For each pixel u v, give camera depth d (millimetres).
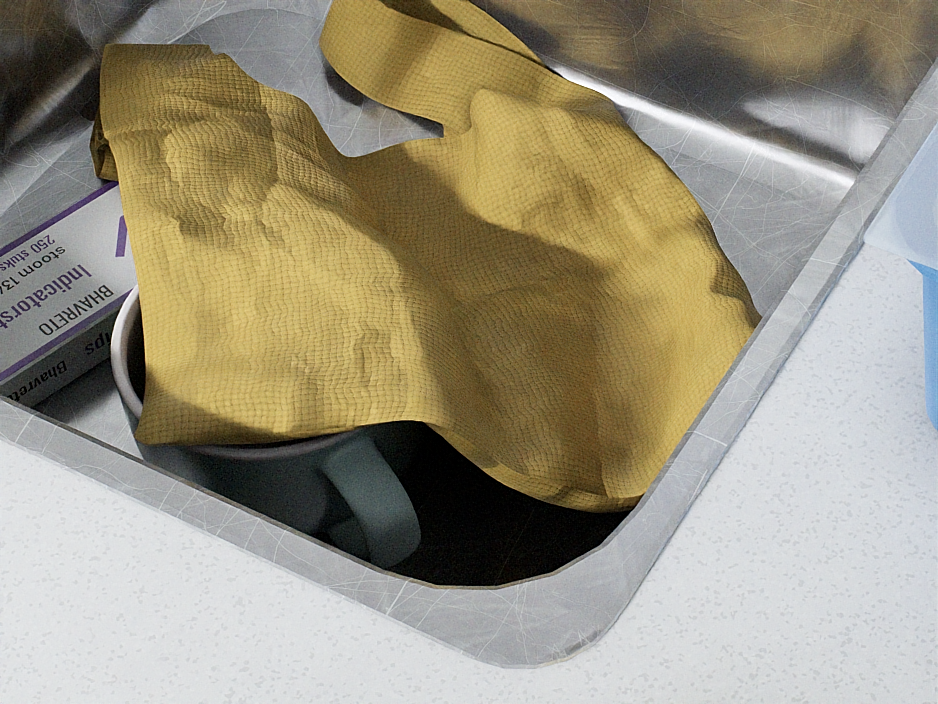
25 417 778
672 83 1092
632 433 937
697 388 919
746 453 765
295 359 879
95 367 1006
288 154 1010
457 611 723
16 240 1022
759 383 783
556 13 1100
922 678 706
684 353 954
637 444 931
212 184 972
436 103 1103
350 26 1107
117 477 760
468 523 947
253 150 1001
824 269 817
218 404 858
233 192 964
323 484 887
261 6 1161
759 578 732
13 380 972
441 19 1131
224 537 744
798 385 784
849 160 1063
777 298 811
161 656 715
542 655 712
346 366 875
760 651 714
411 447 916
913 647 714
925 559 736
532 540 941
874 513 748
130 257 1014
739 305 956
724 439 767
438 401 868
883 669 709
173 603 729
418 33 1111
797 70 1048
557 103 1105
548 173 1046
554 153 1048
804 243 1048
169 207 956
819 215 1060
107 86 1067
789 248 1047
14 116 1086
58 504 755
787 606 725
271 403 861
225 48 1141
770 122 1076
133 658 715
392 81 1112
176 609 727
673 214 1050
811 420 774
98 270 1010
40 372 981
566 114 1056
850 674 708
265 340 892
